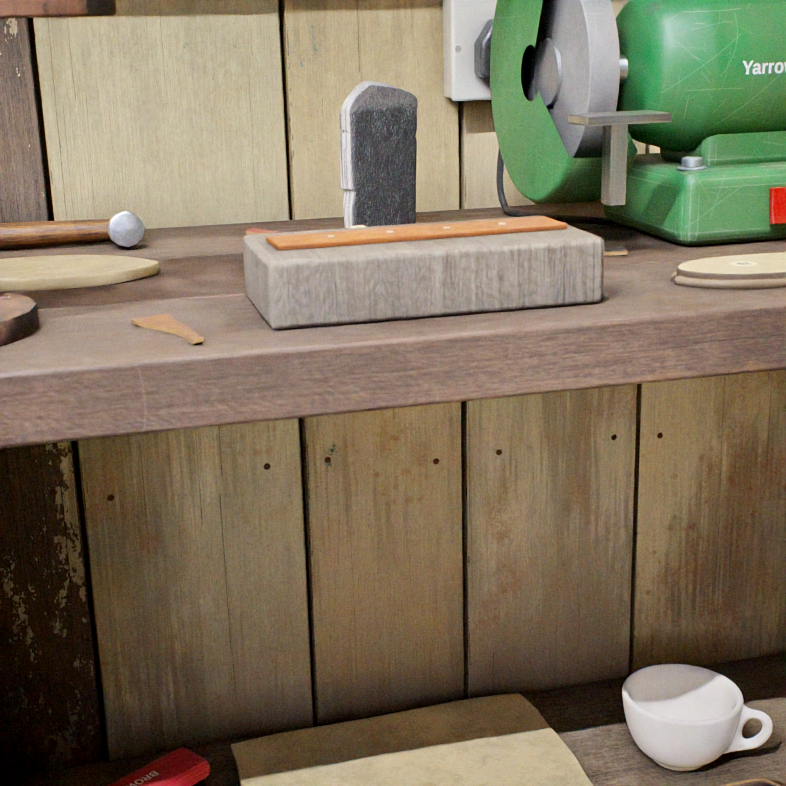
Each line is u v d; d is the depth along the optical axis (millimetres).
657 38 897
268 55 1073
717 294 767
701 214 911
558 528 1268
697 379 1263
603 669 1327
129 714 1206
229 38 1061
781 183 921
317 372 674
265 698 1238
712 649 1357
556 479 1252
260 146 1092
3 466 1110
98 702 1195
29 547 1136
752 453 1303
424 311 722
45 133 1047
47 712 1183
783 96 916
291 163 1103
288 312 702
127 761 1198
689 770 1157
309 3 1068
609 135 849
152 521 1159
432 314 724
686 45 892
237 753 1179
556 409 1231
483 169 1146
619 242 954
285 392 673
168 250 971
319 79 1087
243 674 1225
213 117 1075
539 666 1306
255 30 1065
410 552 1233
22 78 1028
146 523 1158
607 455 1259
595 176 889
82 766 1192
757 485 1315
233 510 1176
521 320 715
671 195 923
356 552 1218
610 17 861
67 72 1036
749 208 920
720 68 893
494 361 699
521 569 1270
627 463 1267
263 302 721
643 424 1262
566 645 1308
